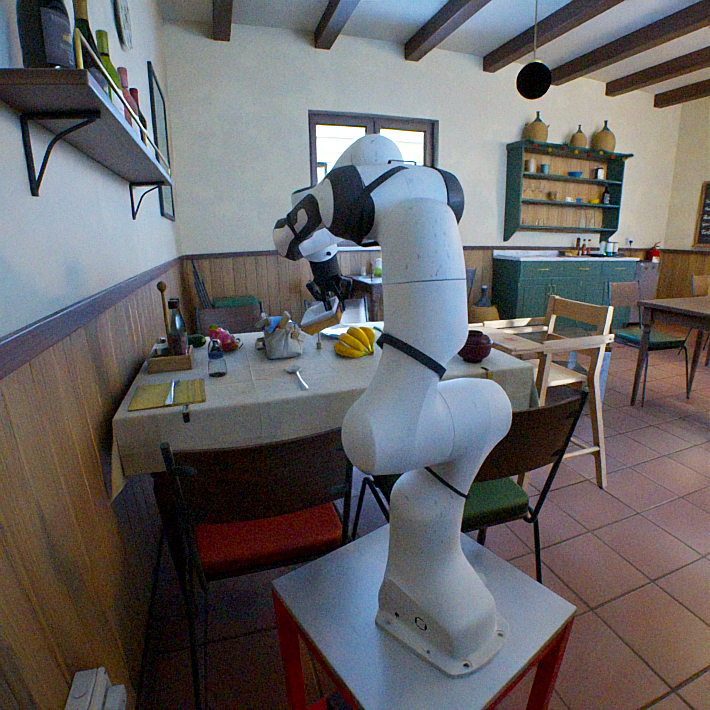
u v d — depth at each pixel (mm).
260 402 1052
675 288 5554
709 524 1578
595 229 4830
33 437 632
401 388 509
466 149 4315
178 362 1285
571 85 4475
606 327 1666
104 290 1101
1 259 581
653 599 1254
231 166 3675
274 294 4140
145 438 981
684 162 5159
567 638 655
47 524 636
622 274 4866
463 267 516
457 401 542
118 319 1268
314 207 747
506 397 579
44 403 687
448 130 4195
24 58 605
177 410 997
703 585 1286
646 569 1380
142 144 1017
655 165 5189
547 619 621
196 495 732
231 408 1031
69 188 896
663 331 5005
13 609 499
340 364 1335
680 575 1339
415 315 503
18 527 548
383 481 1234
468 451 551
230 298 3667
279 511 801
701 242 5099
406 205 499
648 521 1629
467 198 4482
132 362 1408
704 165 4916
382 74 3833
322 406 1105
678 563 1392
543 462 940
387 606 637
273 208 3900
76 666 644
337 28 3211
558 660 661
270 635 1200
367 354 1408
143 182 1580
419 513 567
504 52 3755
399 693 520
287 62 3552
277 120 3678
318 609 660
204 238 3785
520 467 914
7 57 615
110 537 935
